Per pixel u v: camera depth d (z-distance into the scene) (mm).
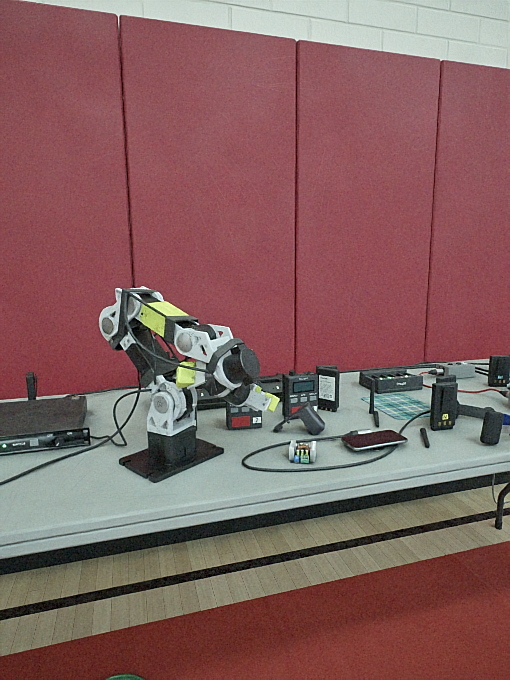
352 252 1789
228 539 1853
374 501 2080
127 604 1505
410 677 1232
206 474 857
